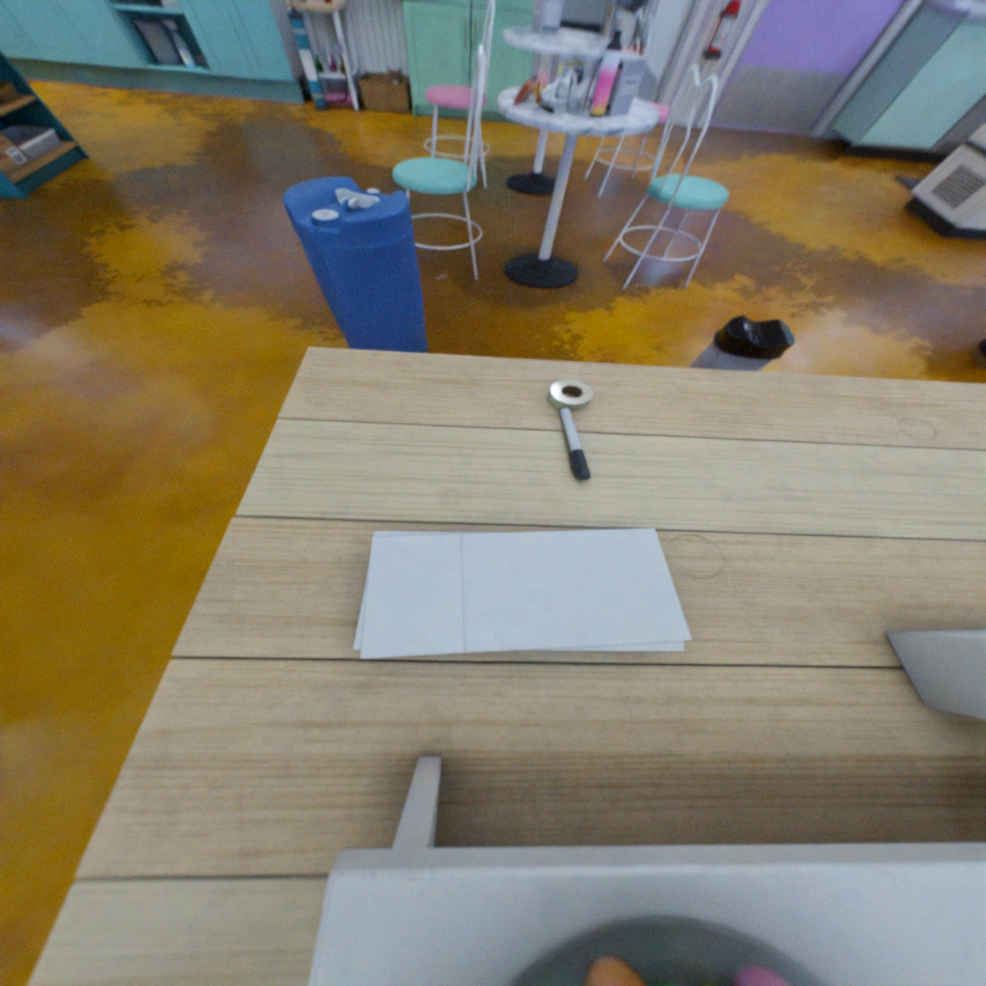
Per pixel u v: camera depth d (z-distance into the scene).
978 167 2.379
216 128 2.781
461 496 0.402
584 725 0.299
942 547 0.406
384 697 0.300
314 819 0.260
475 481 0.413
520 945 0.141
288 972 0.223
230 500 1.202
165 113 2.872
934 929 0.150
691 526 0.400
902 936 0.148
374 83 3.020
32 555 1.073
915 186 3.015
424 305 1.805
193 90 3.113
